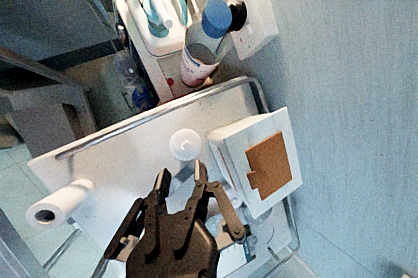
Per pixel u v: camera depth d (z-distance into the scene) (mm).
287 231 428
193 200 119
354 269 273
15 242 326
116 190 239
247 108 303
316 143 237
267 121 152
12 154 823
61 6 512
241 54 265
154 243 95
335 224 273
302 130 253
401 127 130
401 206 156
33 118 664
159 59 363
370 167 172
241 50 259
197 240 96
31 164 191
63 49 713
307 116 230
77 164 212
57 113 697
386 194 166
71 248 1029
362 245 231
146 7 223
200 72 274
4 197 839
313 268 447
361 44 130
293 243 514
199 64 240
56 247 991
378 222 190
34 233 928
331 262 339
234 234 92
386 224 180
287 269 1161
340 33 141
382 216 181
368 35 123
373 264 225
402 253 174
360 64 138
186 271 83
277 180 168
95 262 1109
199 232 101
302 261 495
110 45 840
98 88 937
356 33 130
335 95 175
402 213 158
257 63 280
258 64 279
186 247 93
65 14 548
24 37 557
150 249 92
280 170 167
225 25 170
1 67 635
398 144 137
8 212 857
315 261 415
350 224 238
